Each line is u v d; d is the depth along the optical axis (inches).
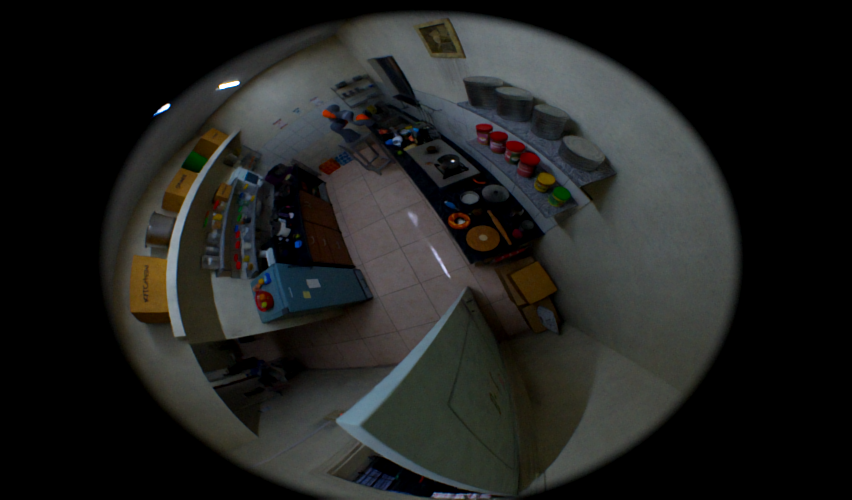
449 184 50.01
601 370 20.18
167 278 14.71
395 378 6.99
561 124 10.63
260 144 63.31
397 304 88.58
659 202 7.30
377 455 39.39
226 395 33.78
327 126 76.03
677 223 5.69
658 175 5.37
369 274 94.95
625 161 8.74
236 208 57.18
